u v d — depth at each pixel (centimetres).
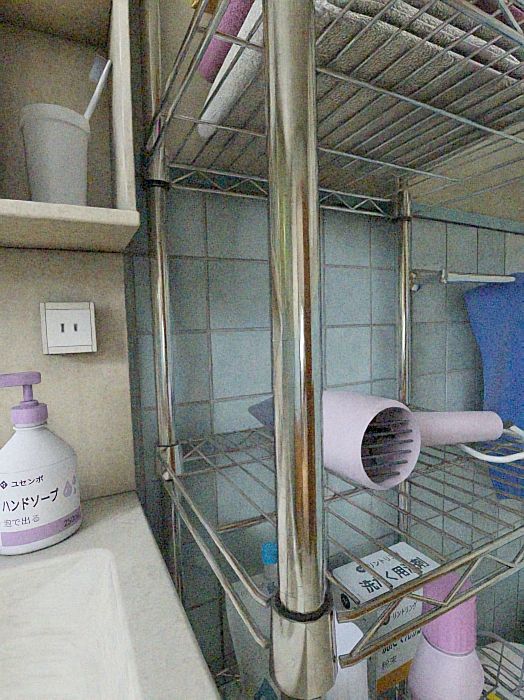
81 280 45.7
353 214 66.2
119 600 29.9
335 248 64.8
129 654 24.7
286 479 19.2
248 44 28.3
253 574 60.9
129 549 36.7
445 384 80.2
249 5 34.1
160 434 48.8
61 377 45.3
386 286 70.6
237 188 55.5
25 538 35.7
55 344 42.6
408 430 35.0
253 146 46.7
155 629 26.7
